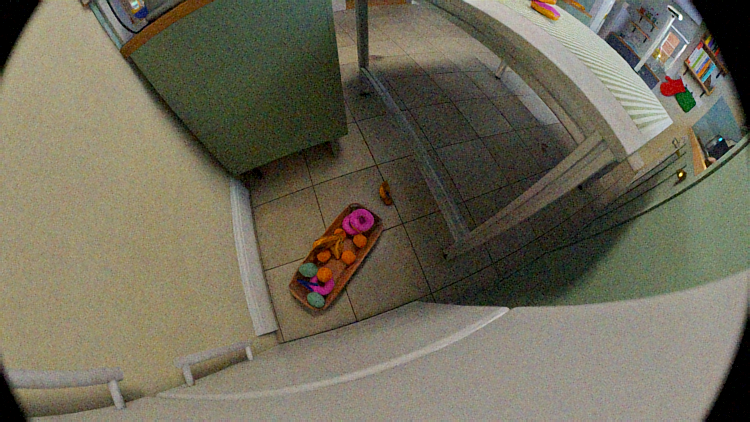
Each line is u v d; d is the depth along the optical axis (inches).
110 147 9.73
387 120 47.06
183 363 10.24
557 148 45.24
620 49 41.58
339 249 35.38
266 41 17.69
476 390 3.94
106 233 8.89
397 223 38.89
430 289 35.01
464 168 42.53
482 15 9.77
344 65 55.61
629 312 2.43
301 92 26.50
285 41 18.65
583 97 6.67
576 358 2.73
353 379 8.52
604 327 2.84
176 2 8.57
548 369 3.09
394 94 50.28
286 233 38.70
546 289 13.67
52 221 3.87
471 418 2.97
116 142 10.46
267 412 5.74
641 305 2.19
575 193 40.47
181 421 4.29
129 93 11.43
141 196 13.67
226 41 15.44
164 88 15.88
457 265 36.11
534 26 9.56
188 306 16.36
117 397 3.82
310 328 33.18
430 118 47.27
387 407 4.77
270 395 8.14
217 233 26.87
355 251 37.15
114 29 5.93
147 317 10.77
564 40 9.44
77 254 5.77
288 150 36.44
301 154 44.40
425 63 55.86
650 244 6.06
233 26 14.25
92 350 4.59
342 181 41.91
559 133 47.23
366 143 44.95
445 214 31.15
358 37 34.64
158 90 15.56
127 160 12.01
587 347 2.76
